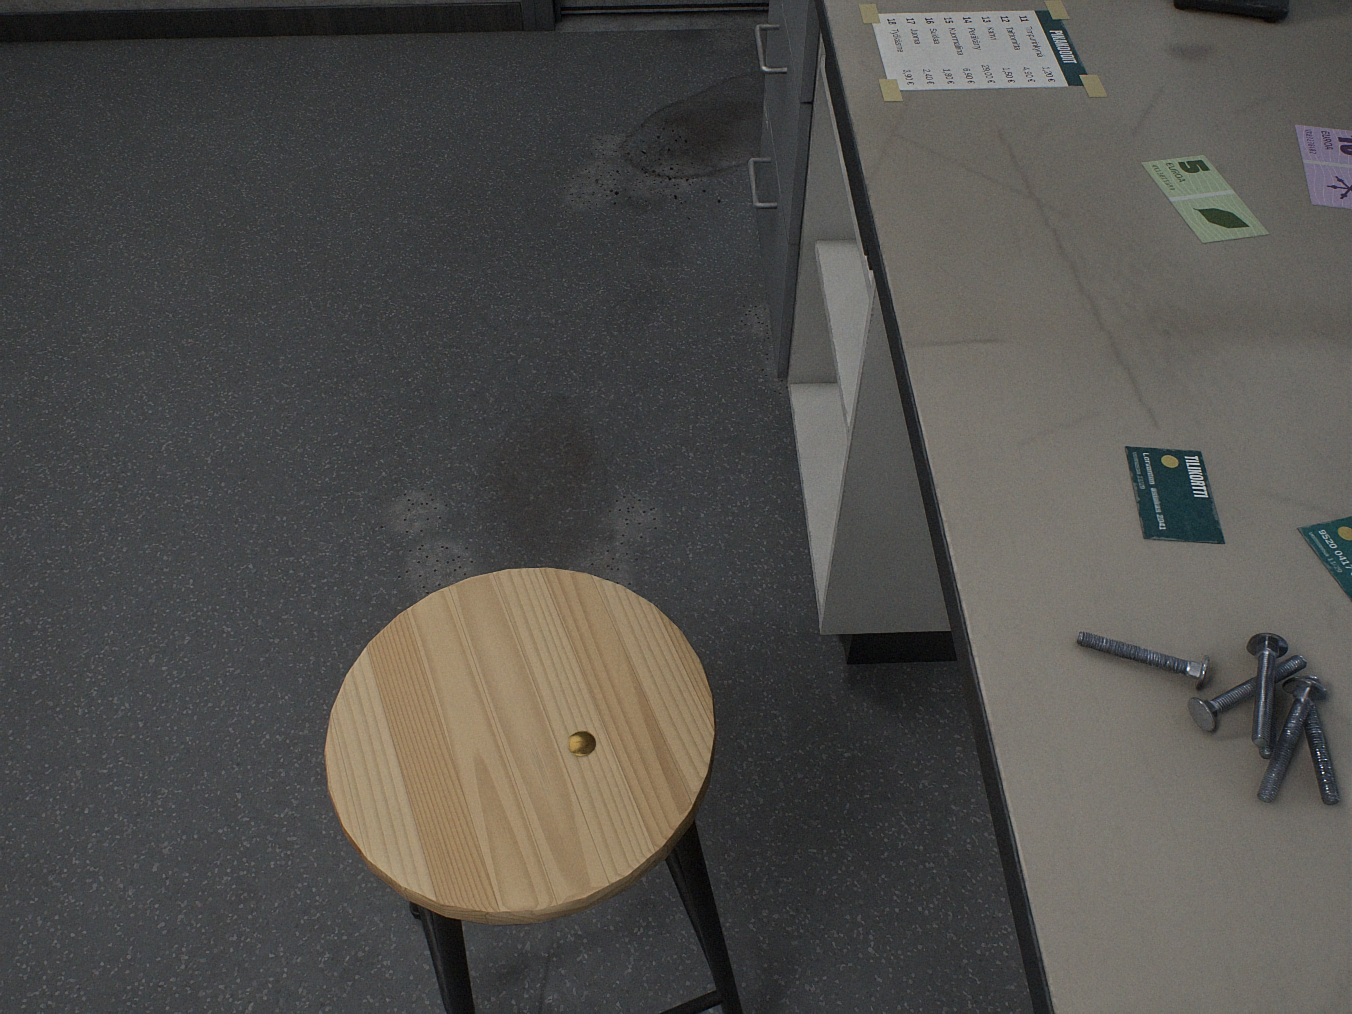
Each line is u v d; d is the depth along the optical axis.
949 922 1.540
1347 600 0.768
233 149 2.675
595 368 2.211
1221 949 0.625
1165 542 0.800
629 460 2.062
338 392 2.173
